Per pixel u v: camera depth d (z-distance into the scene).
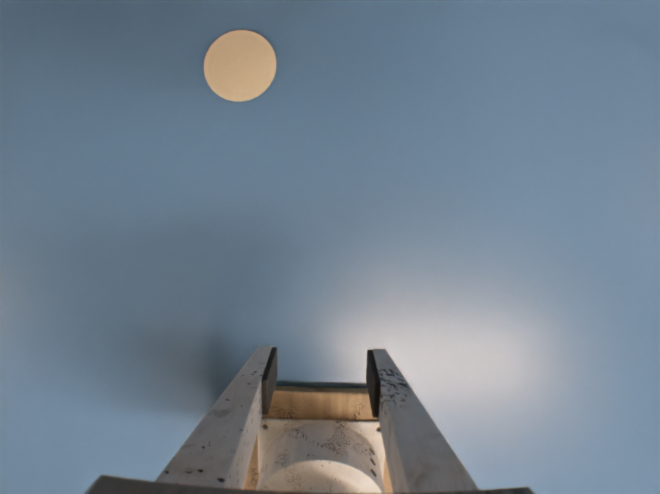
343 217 0.467
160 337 0.481
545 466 0.501
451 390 0.489
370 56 0.448
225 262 0.472
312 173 0.462
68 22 0.441
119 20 0.442
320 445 0.426
